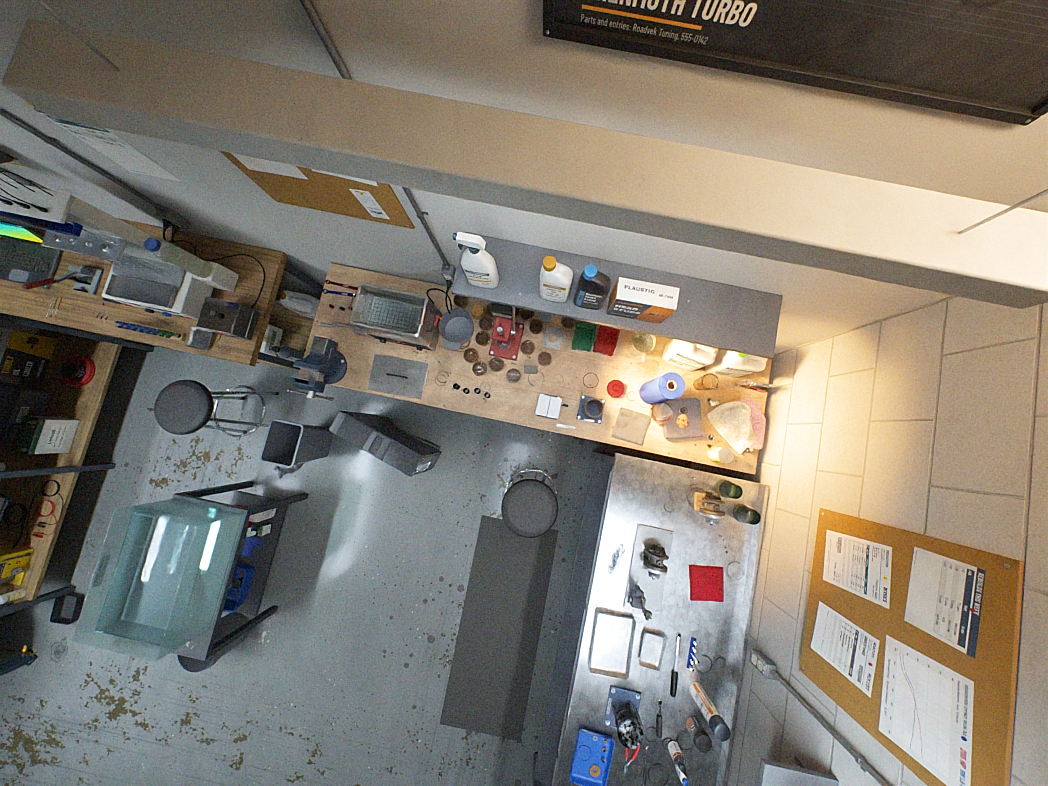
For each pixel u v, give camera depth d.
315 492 2.598
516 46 0.616
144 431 2.647
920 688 0.916
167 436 2.643
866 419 1.240
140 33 0.747
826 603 1.232
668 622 1.633
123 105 0.389
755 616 1.574
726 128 0.682
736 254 1.065
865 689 1.047
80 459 2.410
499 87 0.697
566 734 1.585
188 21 0.698
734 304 1.231
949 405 0.996
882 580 1.064
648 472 1.703
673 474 1.702
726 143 0.713
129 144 1.167
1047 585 0.747
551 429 1.746
